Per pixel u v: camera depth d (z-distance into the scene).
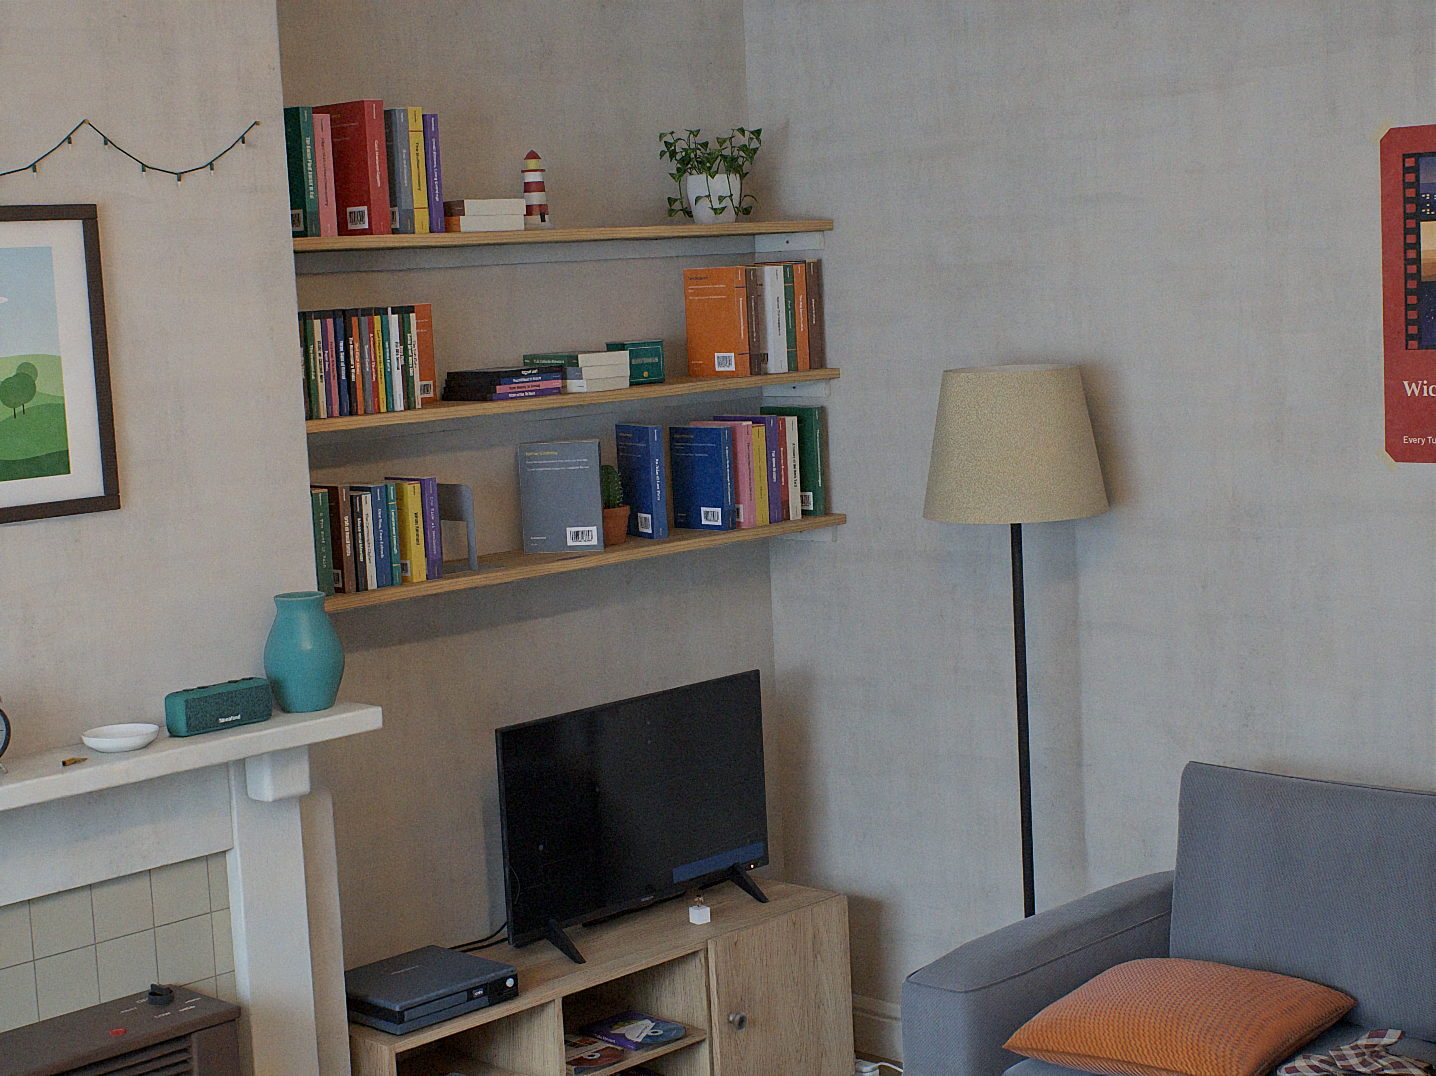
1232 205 4.428
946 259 4.918
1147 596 4.665
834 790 5.318
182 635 3.866
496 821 4.827
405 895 4.667
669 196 5.098
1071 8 4.628
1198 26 4.434
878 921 5.271
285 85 4.379
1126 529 4.682
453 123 4.666
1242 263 4.428
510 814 4.539
